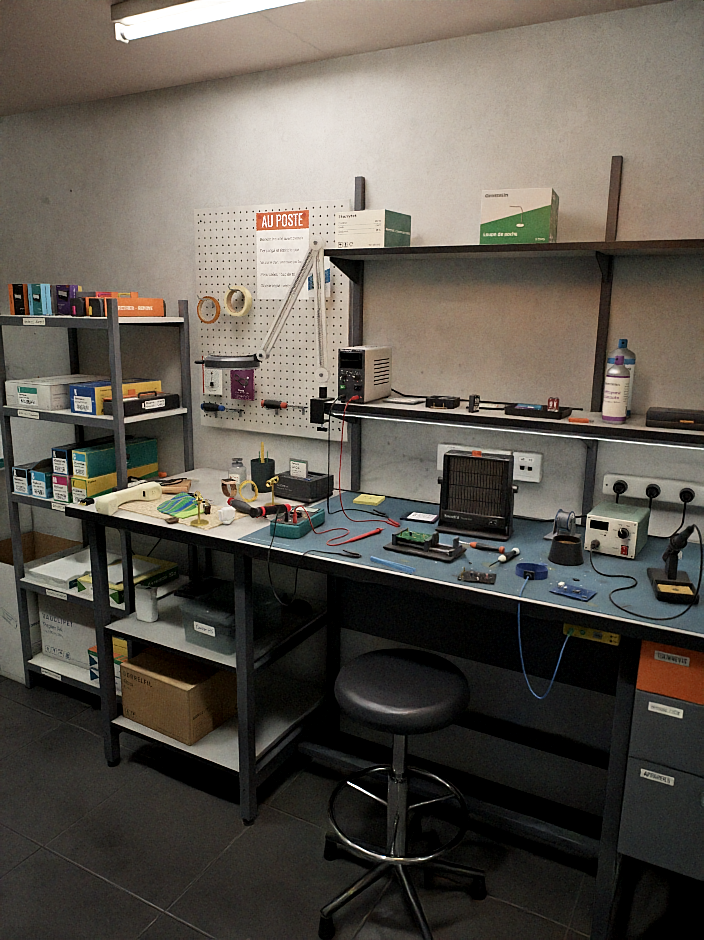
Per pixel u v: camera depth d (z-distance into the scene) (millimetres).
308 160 2193
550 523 1986
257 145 2268
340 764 2189
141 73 2252
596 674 2023
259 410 2433
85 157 2623
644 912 1792
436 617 2237
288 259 2268
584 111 1800
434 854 1634
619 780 1505
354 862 1944
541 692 2151
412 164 2038
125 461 2330
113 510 2017
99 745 2443
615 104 1763
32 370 2979
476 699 2262
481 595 1505
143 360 2671
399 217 1966
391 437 2233
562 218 1873
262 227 2292
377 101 2053
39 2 1725
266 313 2346
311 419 2029
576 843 1858
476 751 2297
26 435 3076
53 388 2441
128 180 2546
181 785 2246
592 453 1919
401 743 1728
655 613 1402
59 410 2464
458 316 2057
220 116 2314
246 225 2320
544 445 2007
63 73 2260
